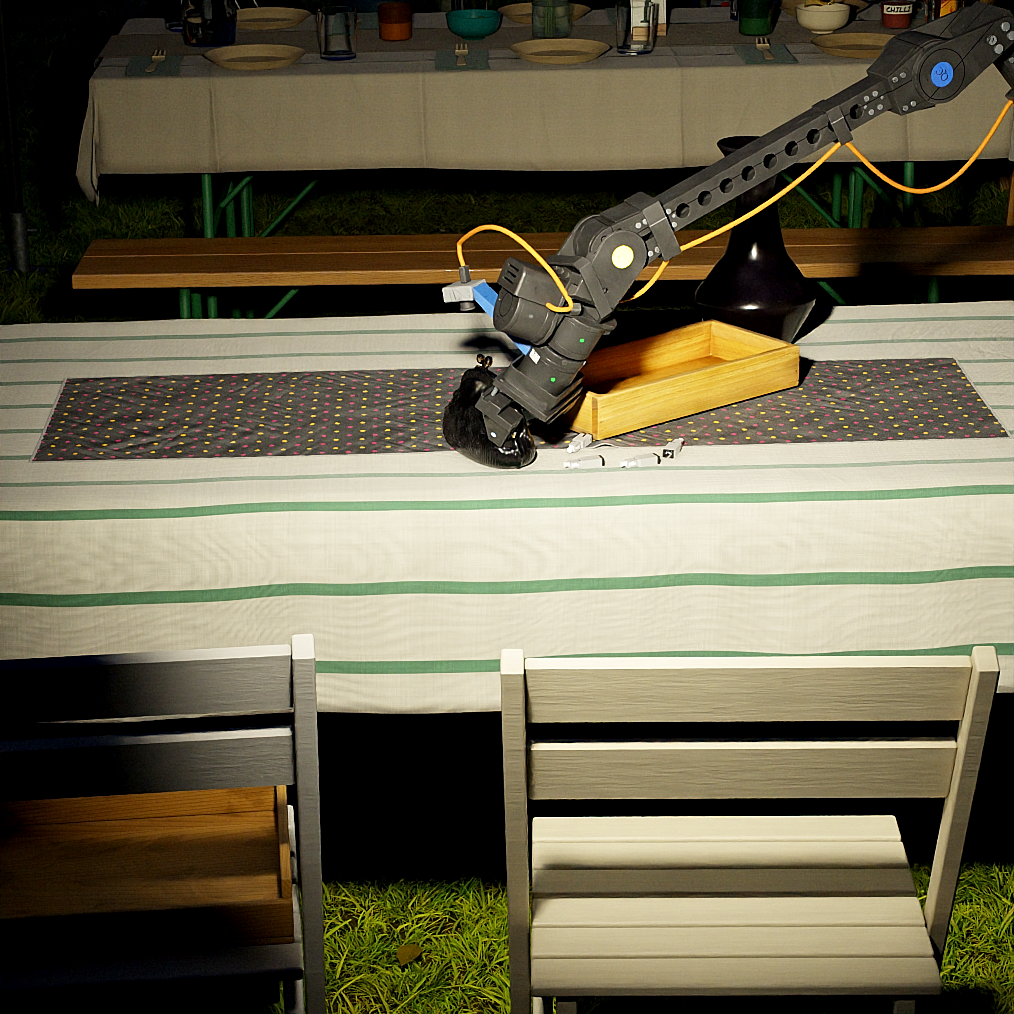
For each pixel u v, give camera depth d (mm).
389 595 2605
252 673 2180
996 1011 3023
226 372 3023
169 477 2671
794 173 7291
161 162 4850
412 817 3563
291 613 2605
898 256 4669
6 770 2243
